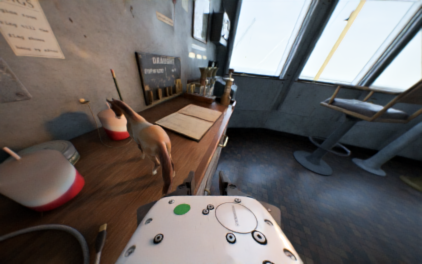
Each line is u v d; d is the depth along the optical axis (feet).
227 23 3.460
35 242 0.504
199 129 1.421
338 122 6.039
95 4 1.010
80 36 0.982
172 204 0.292
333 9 3.962
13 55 0.731
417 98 2.707
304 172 4.801
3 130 0.773
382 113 2.992
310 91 5.423
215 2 3.144
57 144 0.850
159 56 1.793
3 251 0.472
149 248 0.181
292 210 3.436
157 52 1.795
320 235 2.958
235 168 4.638
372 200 3.961
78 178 0.691
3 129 0.772
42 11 0.780
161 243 0.187
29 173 0.492
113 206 0.654
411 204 3.959
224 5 3.766
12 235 0.506
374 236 3.039
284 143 6.575
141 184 0.781
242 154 5.412
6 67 0.540
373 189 4.371
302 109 5.929
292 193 3.919
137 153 1.022
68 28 0.909
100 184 0.754
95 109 1.240
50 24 0.826
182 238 0.192
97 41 1.095
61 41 0.895
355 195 4.073
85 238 0.531
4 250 0.475
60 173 0.585
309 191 4.046
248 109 6.016
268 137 6.980
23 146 0.869
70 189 0.640
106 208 0.642
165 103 2.194
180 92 2.583
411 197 4.209
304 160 5.301
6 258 0.458
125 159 0.951
